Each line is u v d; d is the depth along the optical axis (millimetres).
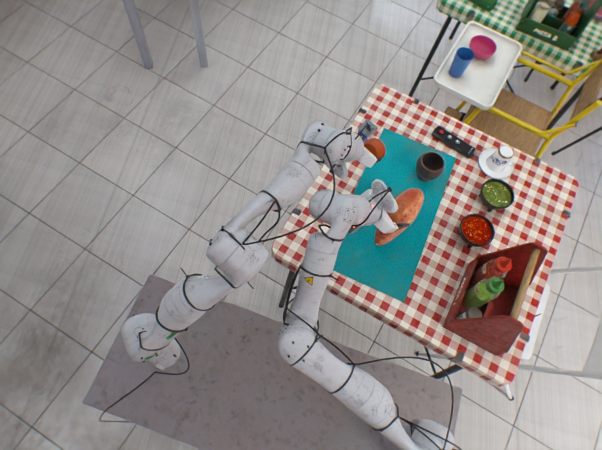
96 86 2455
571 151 2541
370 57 2711
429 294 1334
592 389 1995
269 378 1371
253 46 2670
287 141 2409
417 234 1410
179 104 2451
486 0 1849
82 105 2396
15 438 1734
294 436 1310
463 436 1871
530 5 1744
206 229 2160
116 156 2285
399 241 1395
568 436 1905
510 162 1551
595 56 1785
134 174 2251
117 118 2380
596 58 1782
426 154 1458
